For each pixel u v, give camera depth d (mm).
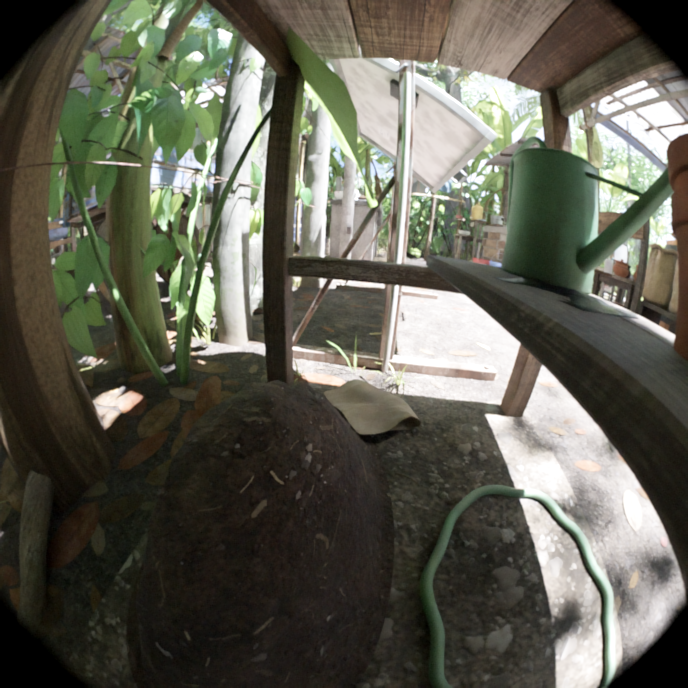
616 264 1195
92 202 901
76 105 167
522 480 360
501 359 845
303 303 1344
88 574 130
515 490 328
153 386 563
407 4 163
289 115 381
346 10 193
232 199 664
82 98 168
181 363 581
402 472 400
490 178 4766
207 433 171
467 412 556
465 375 707
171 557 98
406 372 733
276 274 501
